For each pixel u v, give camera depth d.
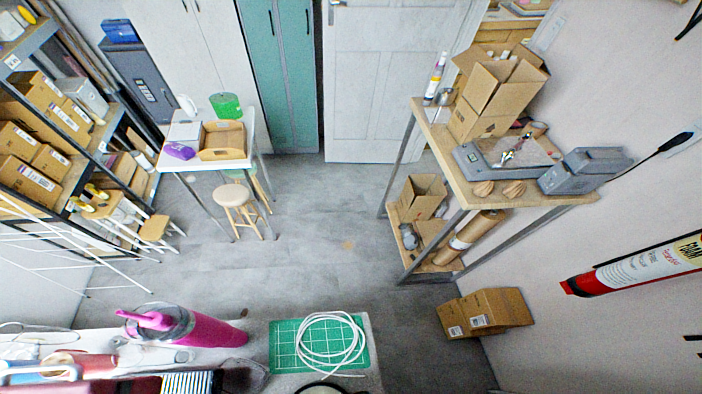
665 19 0.582
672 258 0.535
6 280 1.203
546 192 0.734
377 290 1.582
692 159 0.565
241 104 1.797
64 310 1.457
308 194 2.006
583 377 0.864
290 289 1.591
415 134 1.887
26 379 0.428
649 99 0.624
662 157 0.612
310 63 1.576
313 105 1.837
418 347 1.405
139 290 1.596
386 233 1.805
